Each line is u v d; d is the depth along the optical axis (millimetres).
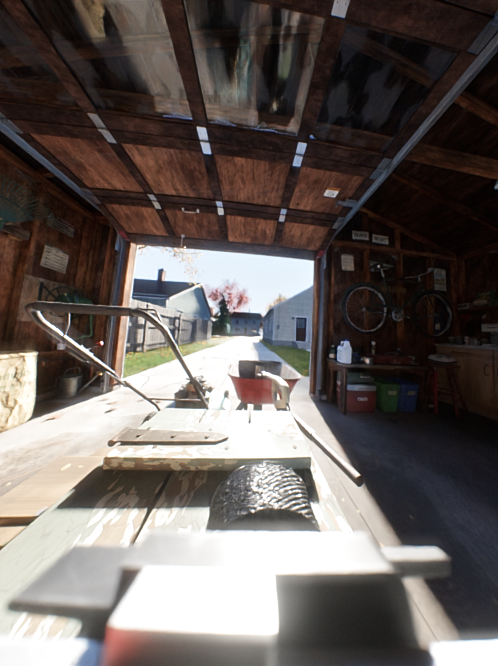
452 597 445
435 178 1680
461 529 621
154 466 200
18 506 160
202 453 217
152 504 164
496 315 1945
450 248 2356
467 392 1777
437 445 1155
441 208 1921
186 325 8248
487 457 1041
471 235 2066
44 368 1567
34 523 136
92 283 1912
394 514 674
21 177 1305
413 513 680
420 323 2293
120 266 1857
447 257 2315
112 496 165
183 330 7908
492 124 1222
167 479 197
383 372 2189
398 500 737
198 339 10336
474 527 628
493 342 1761
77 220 1777
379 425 1413
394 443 1166
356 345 2180
